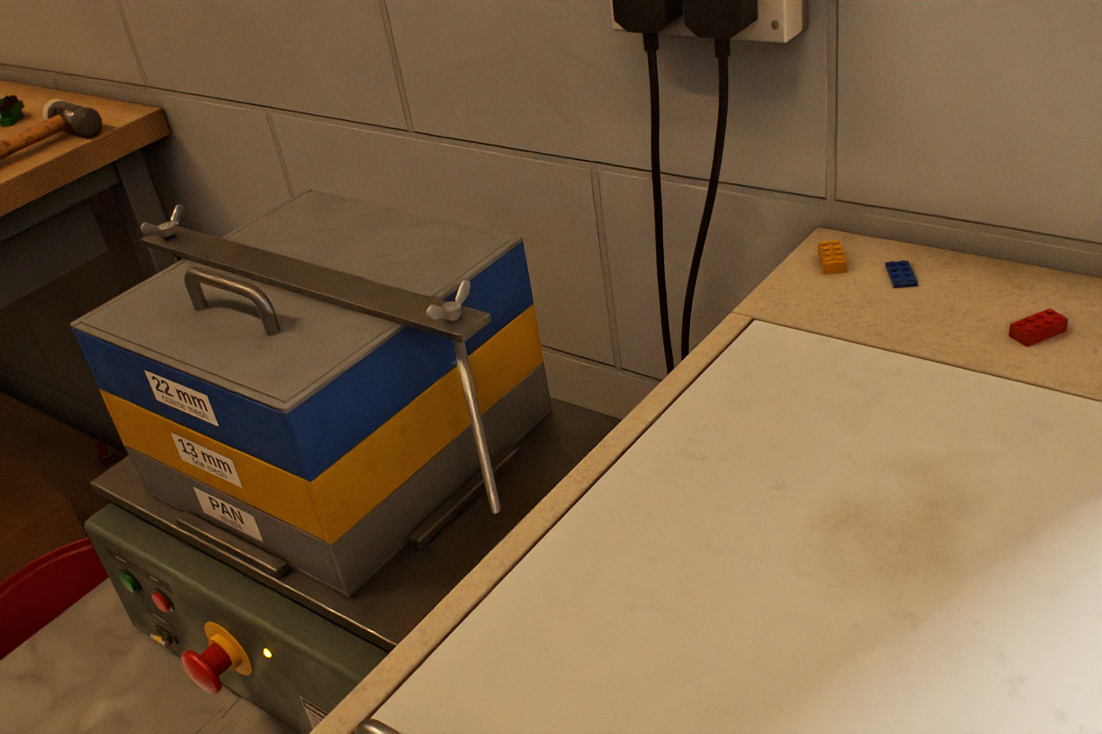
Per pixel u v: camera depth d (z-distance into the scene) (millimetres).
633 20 803
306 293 788
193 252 864
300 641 763
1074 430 629
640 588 576
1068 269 767
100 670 946
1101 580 536
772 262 918
